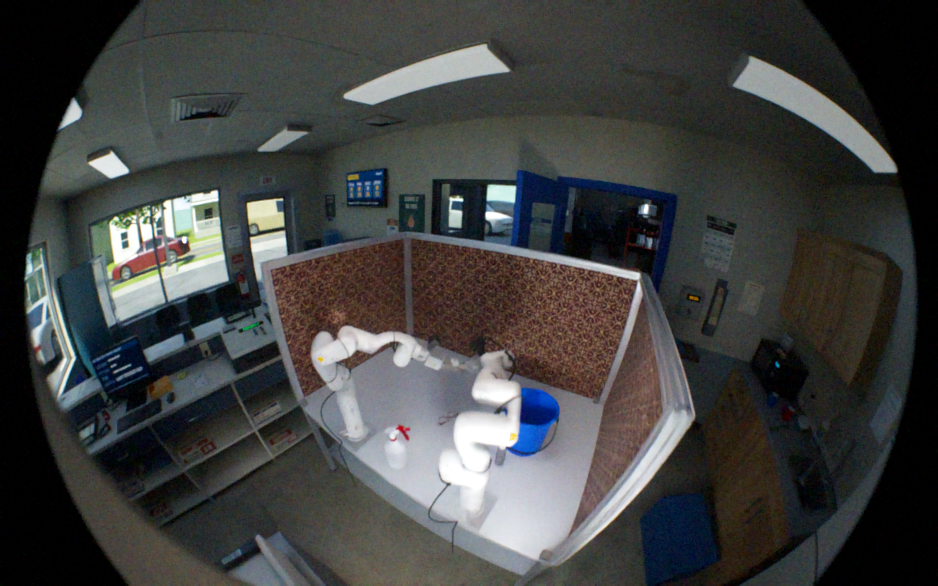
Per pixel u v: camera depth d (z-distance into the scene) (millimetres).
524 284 1601
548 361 1673
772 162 1043
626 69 918
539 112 1959
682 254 1784
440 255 1850
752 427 1094
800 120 405
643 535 1146
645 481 397
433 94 1687
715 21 281
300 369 1369
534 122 2090
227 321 1558
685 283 1830
